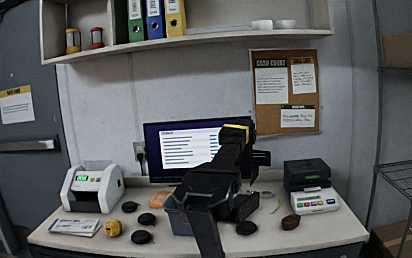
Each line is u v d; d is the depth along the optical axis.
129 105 1.488
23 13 1.504
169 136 1.283
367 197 1.505
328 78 1.371
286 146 1.473
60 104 1.519
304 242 0.903
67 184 1.279
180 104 1.466
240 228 1.006
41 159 1.732
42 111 1.649
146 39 1.188
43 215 1.847
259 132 1.455
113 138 1.539
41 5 1.128
